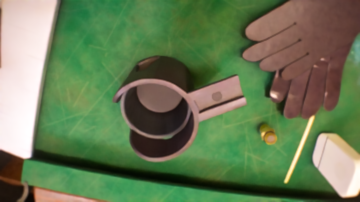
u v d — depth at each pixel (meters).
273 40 0.312
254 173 0.414
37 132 0.394
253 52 0.318
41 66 0.339
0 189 0.428
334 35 0.307
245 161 0.406
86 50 0.345
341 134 0.386
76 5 0.323
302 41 0.311
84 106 0.376
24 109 0.363
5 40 0.325
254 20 0.305
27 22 0.317
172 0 0.320
